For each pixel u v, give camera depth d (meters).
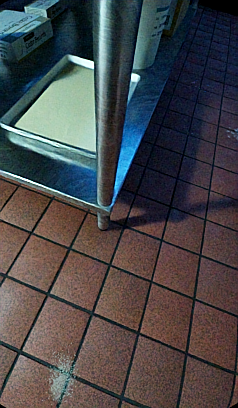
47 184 0.472
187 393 0.492
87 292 0.580
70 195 0.464
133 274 0.621
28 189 0.727
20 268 0.593
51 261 0.611
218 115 1.055
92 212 0.706
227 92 1.173
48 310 0.549
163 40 0.903
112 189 0.382
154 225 0.706
